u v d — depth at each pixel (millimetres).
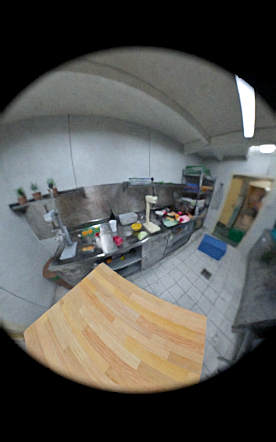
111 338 160
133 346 139
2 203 297
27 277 414
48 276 593
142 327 206
